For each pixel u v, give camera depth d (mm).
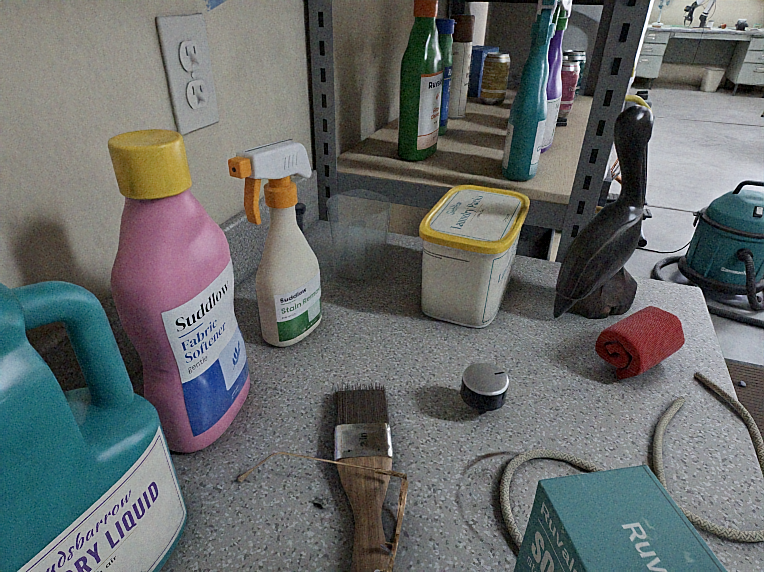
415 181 801
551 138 945
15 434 226
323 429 465
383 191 826
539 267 734
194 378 404
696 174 3798
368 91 1014
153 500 325
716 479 423
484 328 603
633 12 587
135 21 462
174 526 355
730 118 5410
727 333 2068
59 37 398
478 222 586
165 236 351
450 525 384
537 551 254
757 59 6220
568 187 787
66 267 446
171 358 384
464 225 578
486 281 562
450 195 660
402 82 828
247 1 605
